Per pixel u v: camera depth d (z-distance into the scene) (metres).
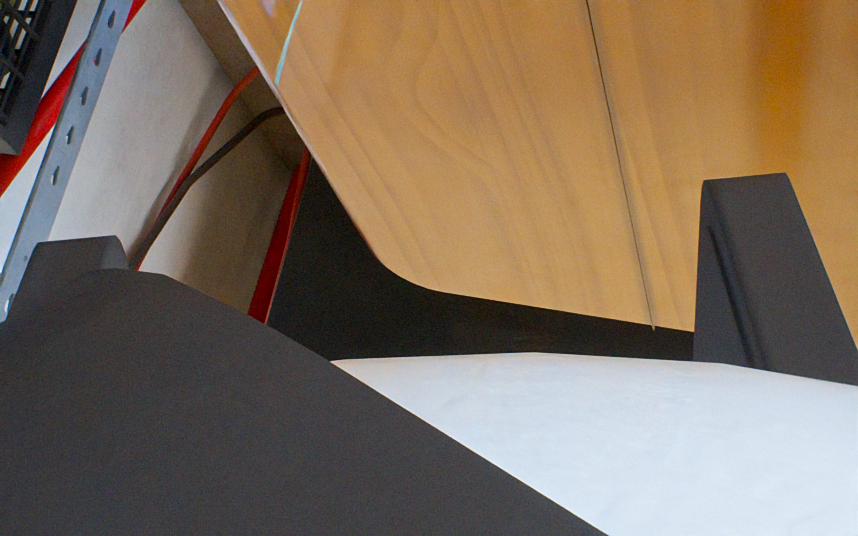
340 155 0.439
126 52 1.836
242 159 2.221
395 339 1.532
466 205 0.446
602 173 0.397
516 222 0.447
